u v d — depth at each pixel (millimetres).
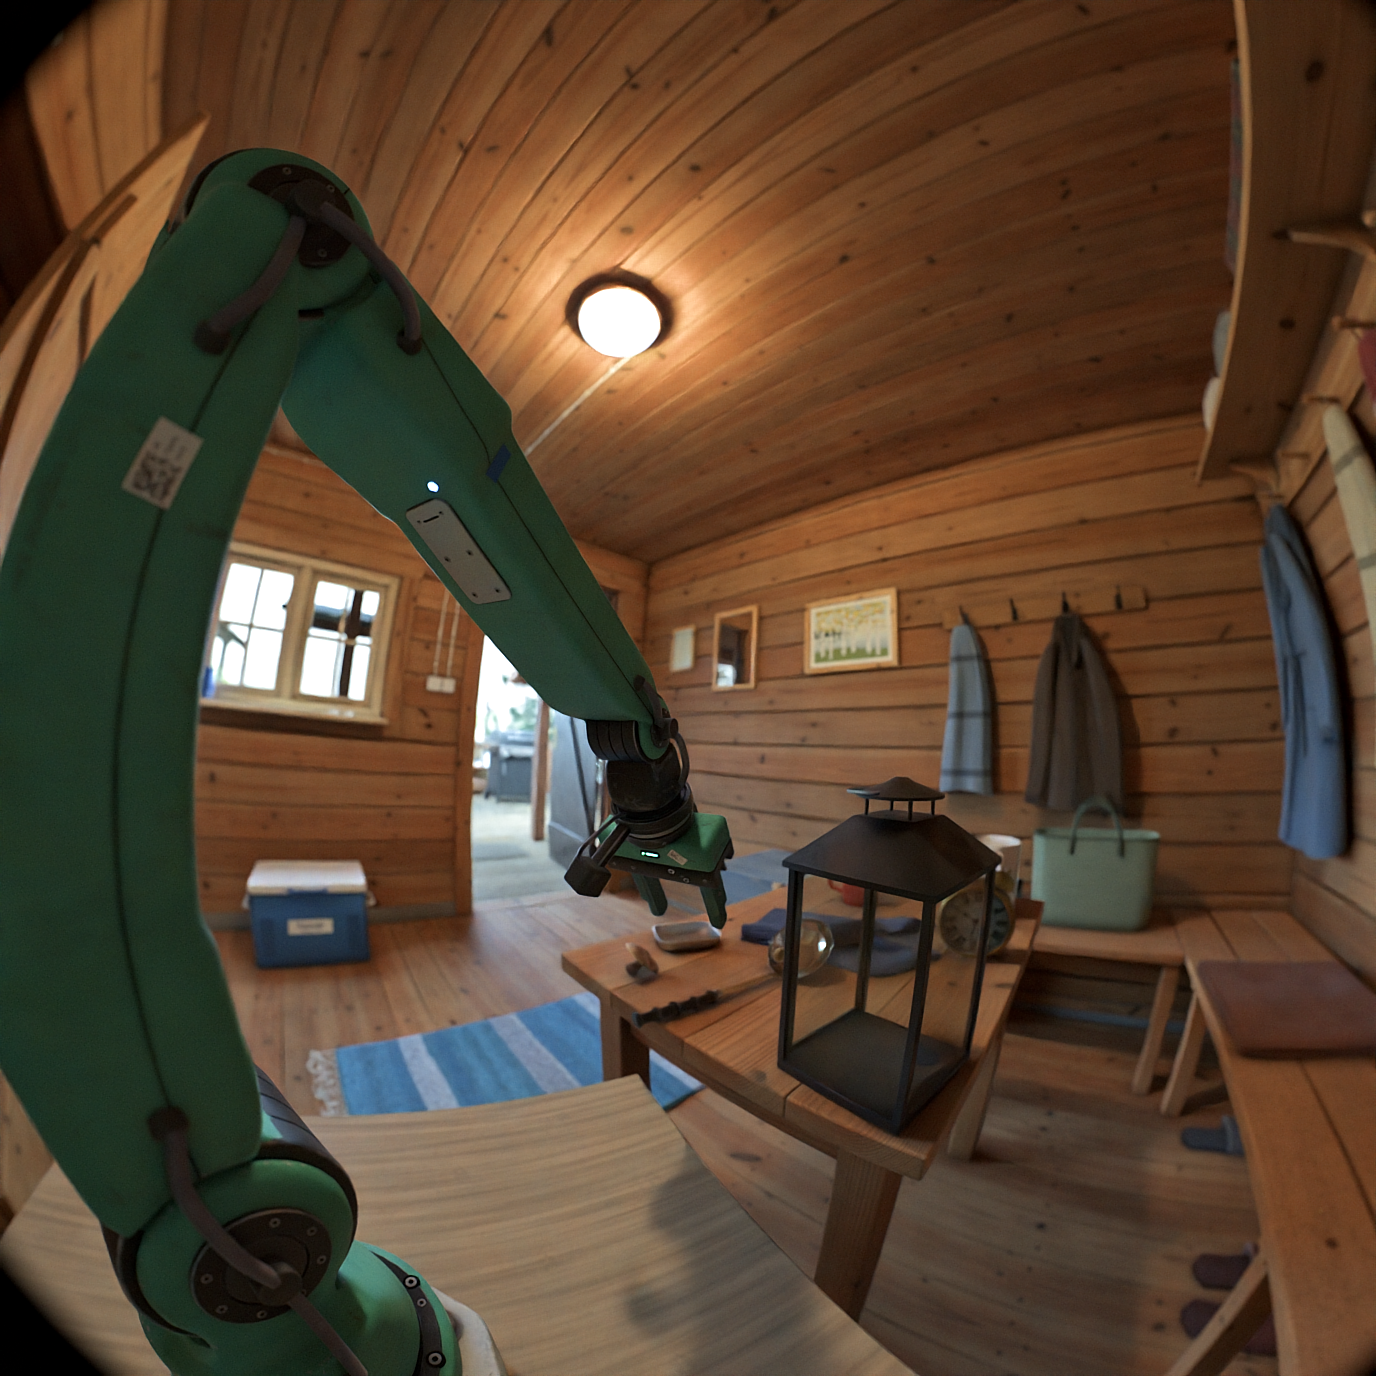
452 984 1337
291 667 1509
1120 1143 576
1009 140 487
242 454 78
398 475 160
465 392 154
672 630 2809
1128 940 888
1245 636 980
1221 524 1037
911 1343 269
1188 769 1074
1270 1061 323
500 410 173
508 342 1143
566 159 602
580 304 1015
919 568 1819
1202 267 584
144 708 59
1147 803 1150
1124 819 1193
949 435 1556
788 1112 312
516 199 679
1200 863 997
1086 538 1370
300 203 63
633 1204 237
